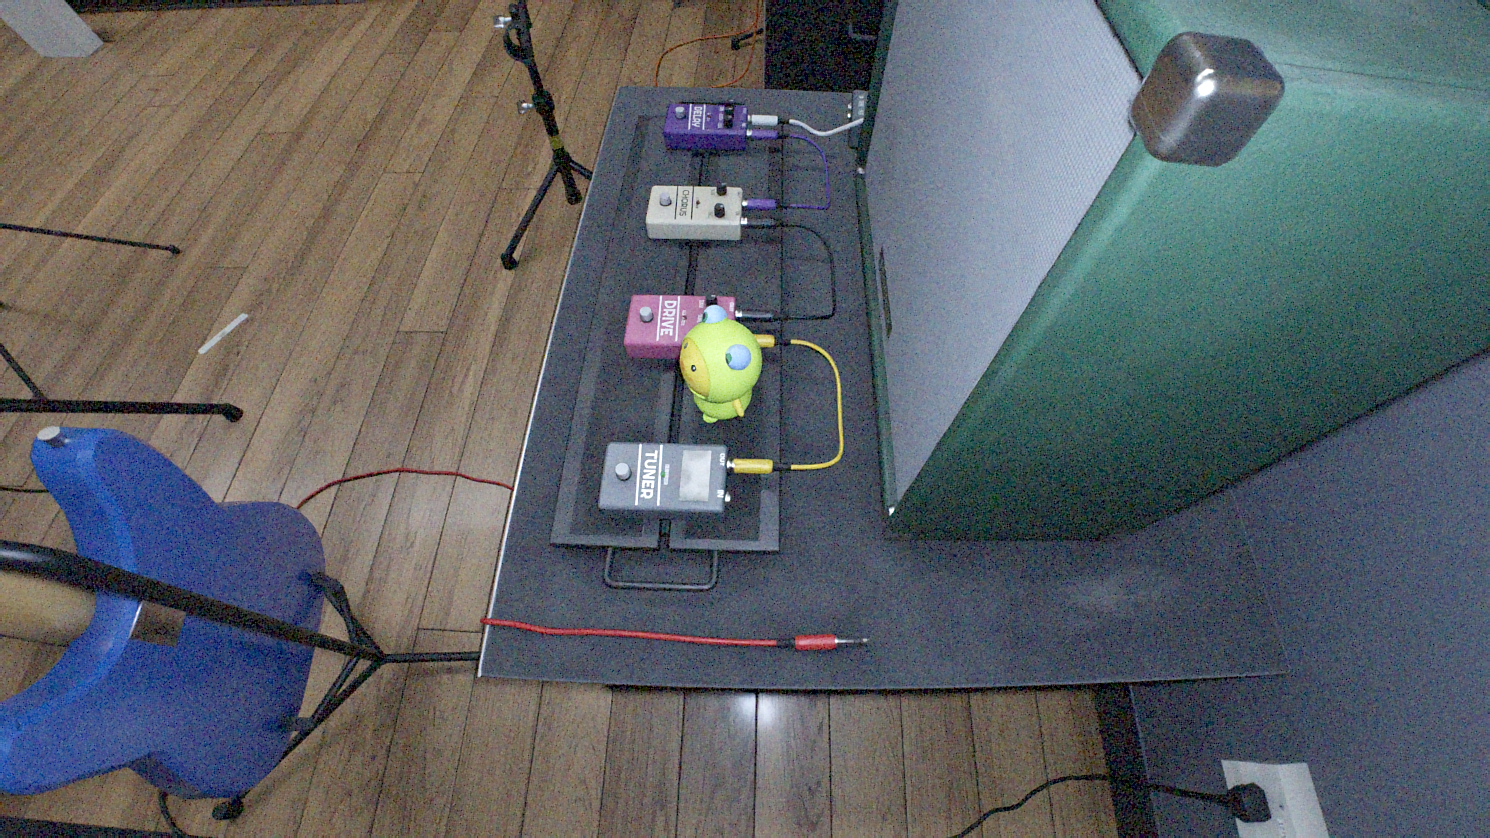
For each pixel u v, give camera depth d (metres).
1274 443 0.344
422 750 0.774
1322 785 0.471
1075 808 0.768
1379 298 0.217
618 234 0.700
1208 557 0.558
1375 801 0.423
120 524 0.398
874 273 0.672
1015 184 0.290
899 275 0.551
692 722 0.810
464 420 1.023
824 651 0.508
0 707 0.328
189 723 0.466
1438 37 0.164
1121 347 0.254
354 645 0.680
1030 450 0.357
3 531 0.884
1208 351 0.255
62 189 1.288
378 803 0.739
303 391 1.039
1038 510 0.462
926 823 0.758
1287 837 0.469
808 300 0.691
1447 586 0.385
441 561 0.902
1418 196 0.170
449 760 0.770
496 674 0.488
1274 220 0.183
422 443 0.998
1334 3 0.170
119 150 1.361
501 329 1.119
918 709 0.829
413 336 1.106
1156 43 0.161
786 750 0.798
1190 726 0.641
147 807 0.715
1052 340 0.251
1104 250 0.200
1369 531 0.447
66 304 1.118
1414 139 0.152
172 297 1.136
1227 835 0.571
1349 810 0.444
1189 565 0.553
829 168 0.807
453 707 0.803
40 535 0.884
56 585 0.367
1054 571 0.547
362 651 0.700
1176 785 0.655
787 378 0.639
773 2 0.887
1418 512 0.408
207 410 0.953
